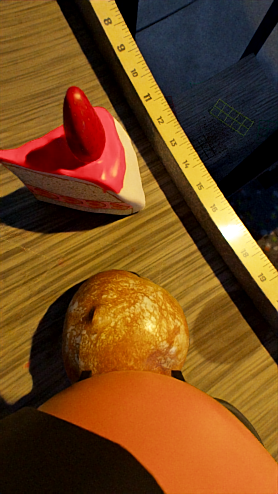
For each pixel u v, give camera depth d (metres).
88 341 0.118
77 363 0.122
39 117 0.201
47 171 0.127
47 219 0.185
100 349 0.114
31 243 0.180
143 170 0.205
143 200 0.178
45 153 0.129
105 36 0.199
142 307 0.123
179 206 0.203
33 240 0.181
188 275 0.191
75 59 0.216
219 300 0.190
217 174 0.859
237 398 0.178
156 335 0.118
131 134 0.210
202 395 0.053
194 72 1.223
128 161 0.146
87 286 0.142
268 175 1.128
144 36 1.221
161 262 0.190
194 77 1.218
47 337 0.169
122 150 0.137
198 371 0.178
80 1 0.212
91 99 0.211
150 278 0.187
